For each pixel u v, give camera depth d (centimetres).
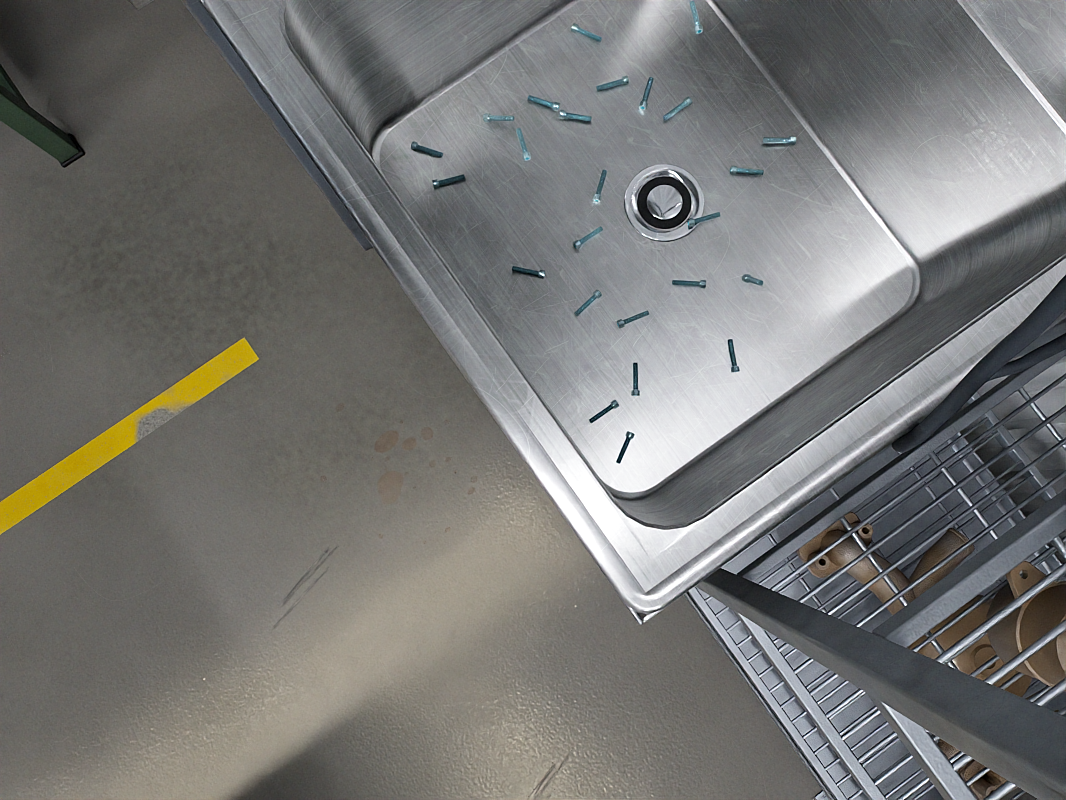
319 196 159.9
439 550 152.7
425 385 155.9
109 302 157.9
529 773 148.4
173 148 161.1
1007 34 68.1
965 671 101.0
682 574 63.5
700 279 94.9
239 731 149.4
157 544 153.0
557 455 64.6
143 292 158.1
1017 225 77.3
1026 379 83.1
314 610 151.6
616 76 97.5
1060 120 67.4
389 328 157.1
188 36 163.5
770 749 148.7
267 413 155.5
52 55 163.2
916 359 65.8
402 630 151.2
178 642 151.1
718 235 95.4
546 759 148.7
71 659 150.9
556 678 150.1
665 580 63.5
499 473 154.1
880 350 81.4
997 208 78.9
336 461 154.5
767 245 95.3
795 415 78.6
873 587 110.9
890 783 128.5
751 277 93.1
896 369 67.3
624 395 93.5
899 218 92.7
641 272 95.0
